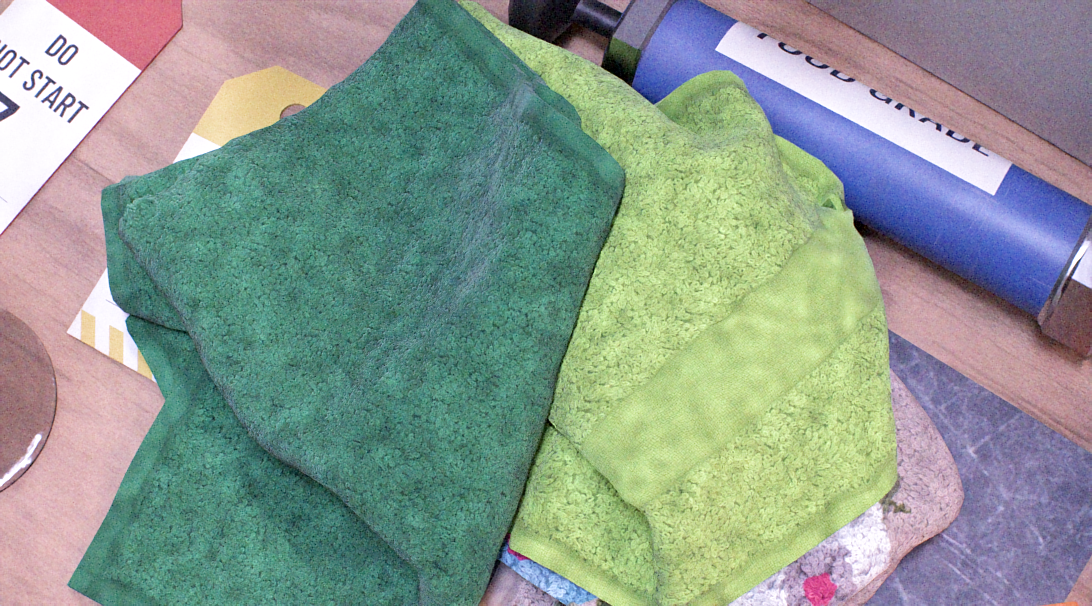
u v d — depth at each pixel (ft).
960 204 2.457
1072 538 2.474
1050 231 2.434
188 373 2.581
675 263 2.376
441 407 2.339
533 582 2.426
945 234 2.474
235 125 2.717
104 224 2.633
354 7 2.769
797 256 2.380
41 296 2.663
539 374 2.353
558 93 2.523
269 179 2.528
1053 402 2.533
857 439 2.358
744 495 2.338
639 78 2.570
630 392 2.347
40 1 2.798
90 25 2.780
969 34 2.523
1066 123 2.564
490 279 2.352
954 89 2.677
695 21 2.555
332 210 2.523
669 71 2.548
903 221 2.494
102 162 2.719
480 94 2.544
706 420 2.325
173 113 2.735
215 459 2.547
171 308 2.571
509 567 2.487
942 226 2.471
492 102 2.531
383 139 2.571
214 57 2.758
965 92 2.667
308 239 2.491
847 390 2.360
